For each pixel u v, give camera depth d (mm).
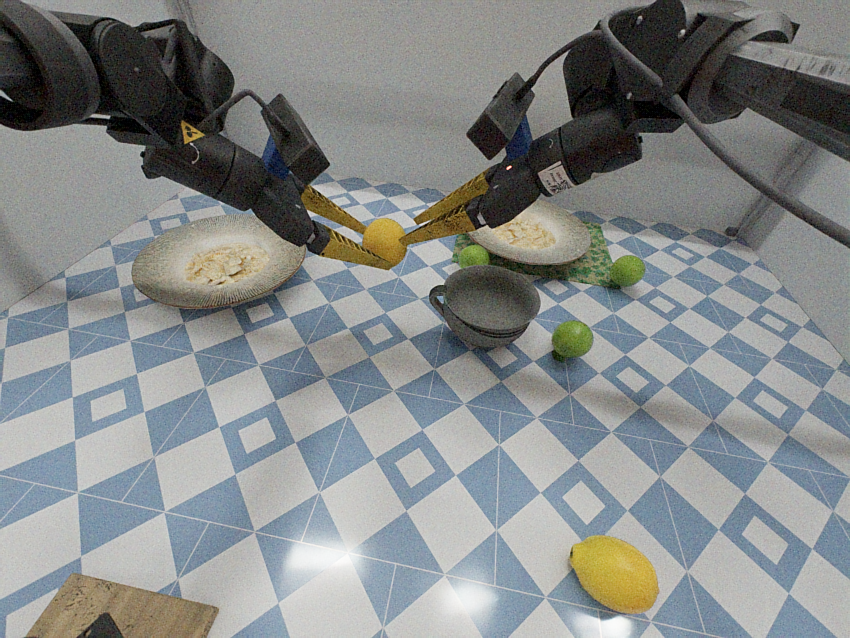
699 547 412
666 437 507
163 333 573
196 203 854
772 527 433
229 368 536
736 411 547
